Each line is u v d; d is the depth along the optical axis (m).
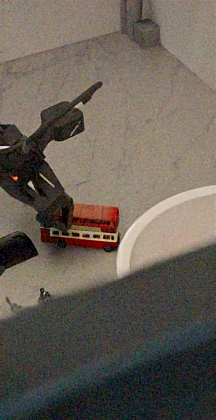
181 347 0.131
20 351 0.129
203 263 0.141
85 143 1.822
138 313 0.134
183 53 2.005
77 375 0.126
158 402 0.134
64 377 0.126
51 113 1.511
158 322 0.132
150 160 1.785
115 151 1.804
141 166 1.772
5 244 1.591
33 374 0.126
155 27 2.047
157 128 1.855
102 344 0.130
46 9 2.006
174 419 0.133
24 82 1.970
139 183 1.737
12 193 1.511
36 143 1.508
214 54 1.910
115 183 1.737
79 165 1.775
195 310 0.134
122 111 1.896
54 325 0.132
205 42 1.925
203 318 0.133
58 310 0.134
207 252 0.142
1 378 0.126
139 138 1.833
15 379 0.125
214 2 1.860
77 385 0.126
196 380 0.135
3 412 0.123
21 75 1.988
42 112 1.515
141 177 1.749
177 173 1.757
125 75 1.986
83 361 0.128
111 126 1.861
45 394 0.125
